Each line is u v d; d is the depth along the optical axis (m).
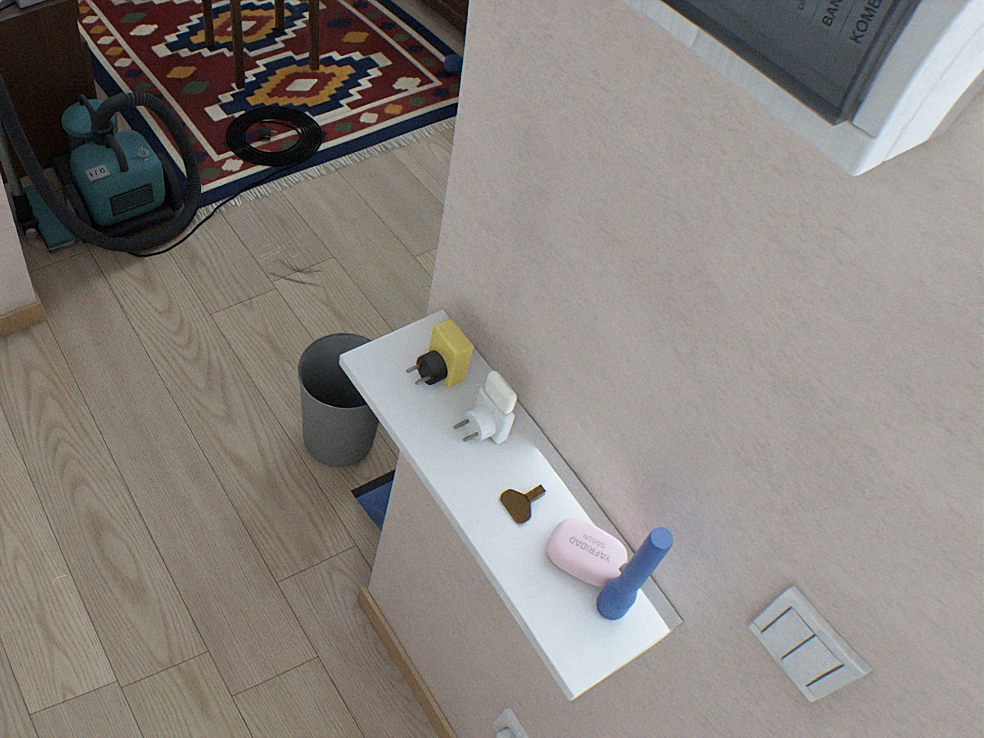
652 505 0.798
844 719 0.606
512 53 0.792
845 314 0.511
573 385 0.882
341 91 2.967
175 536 1.987
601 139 0.716
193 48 3.229
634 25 0.624
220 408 2.202
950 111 0.391
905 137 0.389
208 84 3.071
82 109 2.648
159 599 1.890
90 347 2.378
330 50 3.133
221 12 3.385
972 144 0.401
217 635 1.817
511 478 0.934
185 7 3.426
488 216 0.937
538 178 0.827
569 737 1.094
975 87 0.383
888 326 0.480
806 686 0.624
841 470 0.548
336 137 2.811
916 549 0.505
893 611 0.536
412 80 2.978
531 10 0.740
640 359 0.760
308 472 2.052
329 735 1.636
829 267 0.513
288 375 2.242
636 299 0.741
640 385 0.771
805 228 0.525
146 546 1.979
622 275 0.750
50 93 2.696
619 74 0.663
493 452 0.959
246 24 3.310
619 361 0.793
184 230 2.622
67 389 2.296
